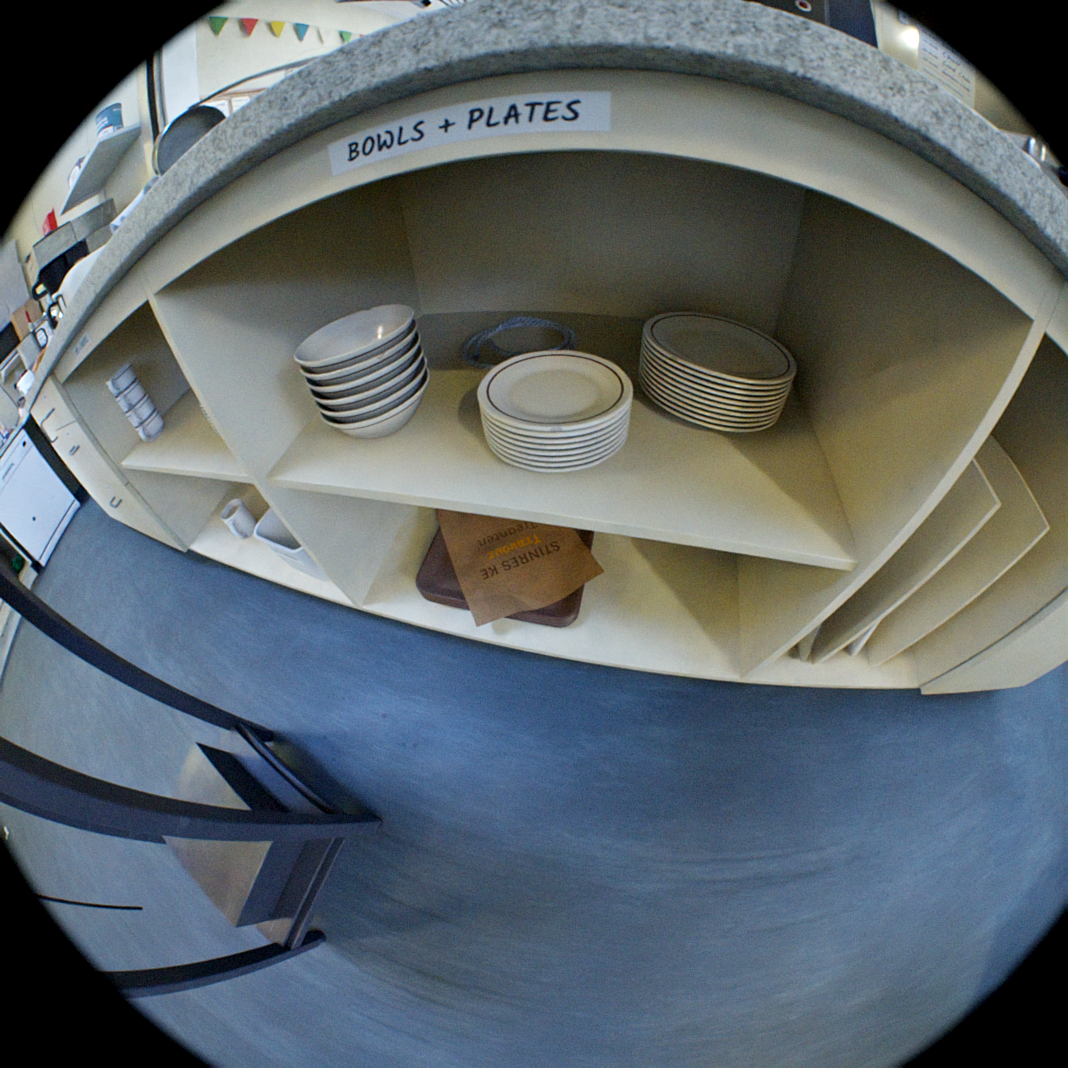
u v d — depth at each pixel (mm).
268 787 477
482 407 382
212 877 276
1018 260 60
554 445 372
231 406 362
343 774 633
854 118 60
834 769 592
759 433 464
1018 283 71
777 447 447
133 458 561
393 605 751
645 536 384
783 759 628
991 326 124
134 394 484
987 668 416
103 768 463
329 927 408
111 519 1159
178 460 512
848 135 72
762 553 364
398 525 867
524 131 118
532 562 771
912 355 237
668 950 409
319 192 144
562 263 631
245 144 81
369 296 572
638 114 102
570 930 454
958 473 199
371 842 549
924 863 376
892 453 287
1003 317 108
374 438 462
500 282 684
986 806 388
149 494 684
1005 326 109
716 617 716
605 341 624
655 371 442
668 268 595
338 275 476
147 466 525
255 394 397
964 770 484
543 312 721
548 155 449
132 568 956
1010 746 458
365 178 140
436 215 567
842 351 378
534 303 715
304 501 546
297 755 646
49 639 679
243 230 158
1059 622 245
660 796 615
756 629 614
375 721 711
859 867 435
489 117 112
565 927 459
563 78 90
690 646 683
